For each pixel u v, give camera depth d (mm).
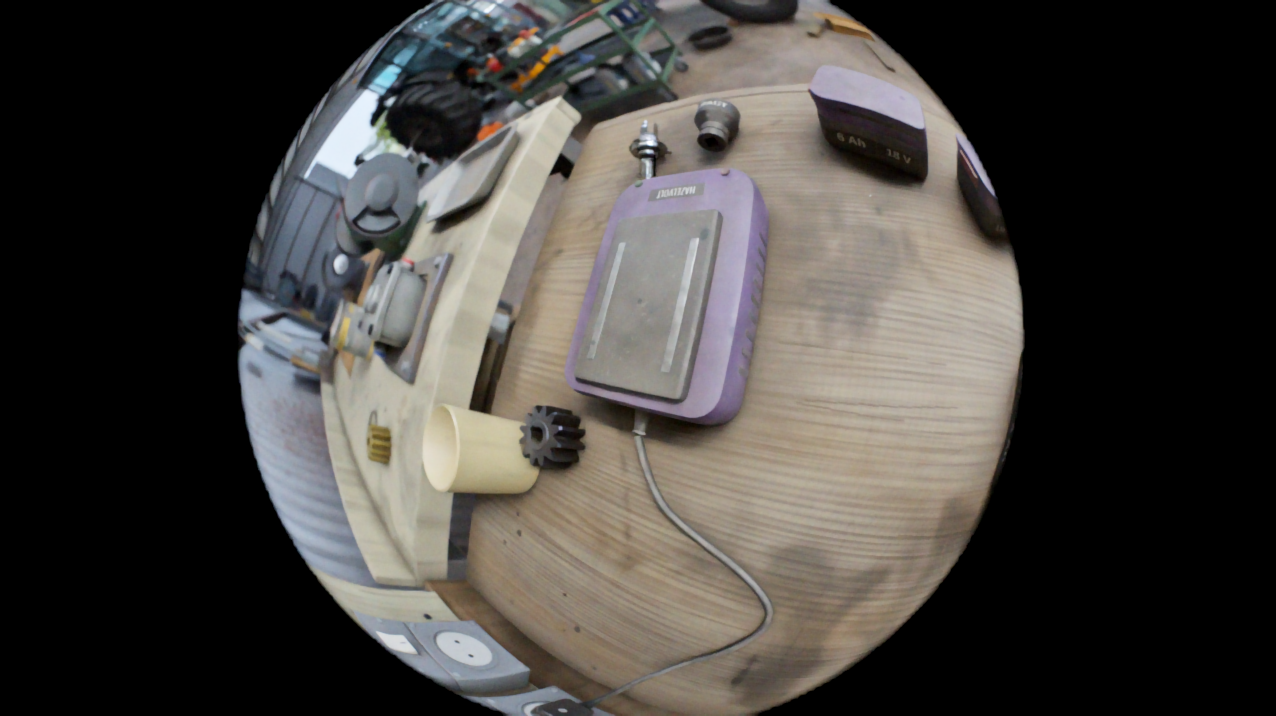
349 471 465
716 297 212
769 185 267
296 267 6111
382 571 250
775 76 1437
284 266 5544
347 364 774
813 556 169
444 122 3627
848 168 225
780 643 147
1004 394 100
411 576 282
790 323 229
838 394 196
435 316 378
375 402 476
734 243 215
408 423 357
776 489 201
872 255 202
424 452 284
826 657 113
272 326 1660
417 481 313
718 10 1650
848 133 201
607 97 1854
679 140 346
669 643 193
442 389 337
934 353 158
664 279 228
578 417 306
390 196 483
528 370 369
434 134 4146
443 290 385
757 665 145
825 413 198
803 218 242
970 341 138
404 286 368
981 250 133
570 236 396
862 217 212
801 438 203
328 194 6590
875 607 117
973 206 130
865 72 1061
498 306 1729
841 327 207
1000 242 109
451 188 507
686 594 206
